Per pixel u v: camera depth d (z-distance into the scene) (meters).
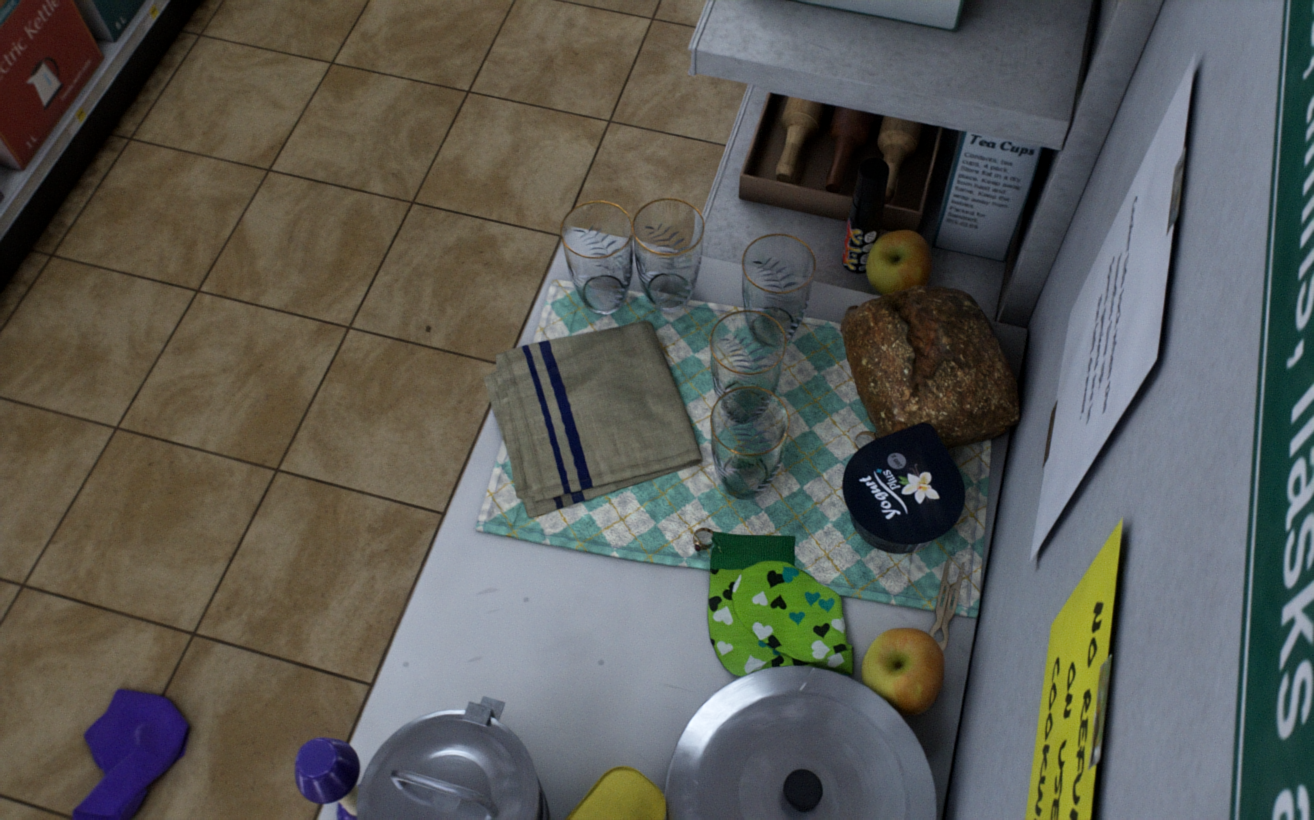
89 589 2.054
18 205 2.302
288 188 2.478
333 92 2.607
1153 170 0.772
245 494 2.137
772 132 1.445
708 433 1.199
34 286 2.365
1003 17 1.118
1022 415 1.159
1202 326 0.579
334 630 2.012
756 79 1.113
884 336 1.162
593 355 1.240
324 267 2.378
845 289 1.287
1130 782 0.515
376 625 2.015
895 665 1.031
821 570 1.126
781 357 1.106
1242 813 0.372
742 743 0.987
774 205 1.392
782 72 1.097
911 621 1.105
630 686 1.079
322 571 2.063
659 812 0.948
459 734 0.917
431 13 2.722
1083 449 0.775
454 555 1.143
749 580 1.118
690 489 1.169
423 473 2.152
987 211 1.289
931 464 1.111
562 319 1.268
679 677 1.083
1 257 2.335
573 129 2.546
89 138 2.495
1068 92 1.071
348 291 2.349
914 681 1.011
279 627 2.016
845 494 1.098
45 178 2.399
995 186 1.255
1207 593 0.474
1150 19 0.945
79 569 2.072
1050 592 0.798
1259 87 0.584
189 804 1.878
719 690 1.011
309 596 2.042
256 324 2.314
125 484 2.150
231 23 2.714
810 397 1.218
